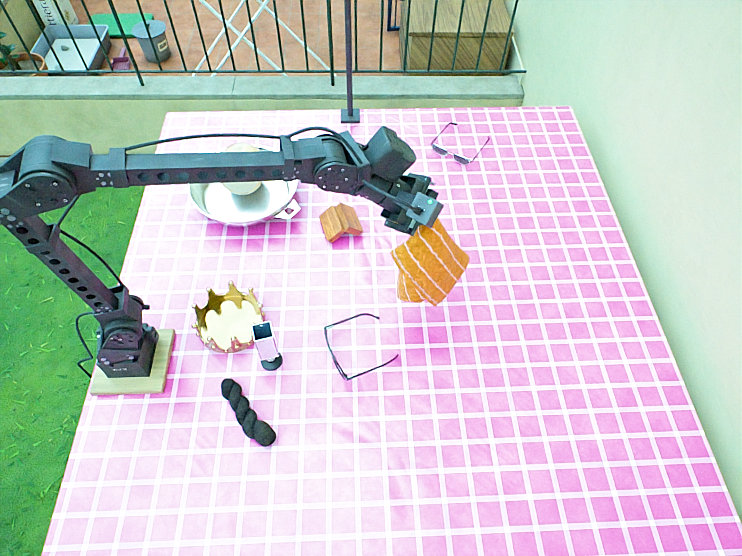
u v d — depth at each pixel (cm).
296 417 110.5
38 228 79.1
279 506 100.4
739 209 106.9
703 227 118.1
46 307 216.7
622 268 134.0
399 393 113.9
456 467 105.0
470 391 114.3
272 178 81.2
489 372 117.0
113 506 100.0
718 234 113.2
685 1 123.8
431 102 246.6
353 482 103.1
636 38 145.8
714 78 114.0
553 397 113.8
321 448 106.8
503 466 105.3
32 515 171.3
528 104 239.1
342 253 135.5
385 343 120.8
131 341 102.8
